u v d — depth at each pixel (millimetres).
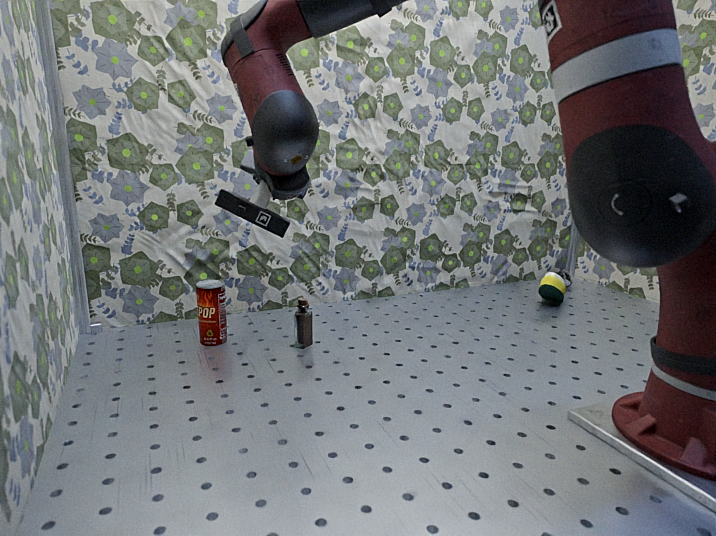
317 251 1180
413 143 1213
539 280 1464
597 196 466
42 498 544
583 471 600
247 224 1100
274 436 661
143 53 949
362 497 549
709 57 1112
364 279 1248
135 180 993
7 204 557
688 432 602
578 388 806
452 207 1300
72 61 909
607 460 622
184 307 1089
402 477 583
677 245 455
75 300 985
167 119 990
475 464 609
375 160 1184
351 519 517
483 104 1263
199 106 1007
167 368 857
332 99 1109
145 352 922
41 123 805
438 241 1308
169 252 1050
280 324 1074
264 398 759
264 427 681
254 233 1111
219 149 1041
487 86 1256
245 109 673
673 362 609
